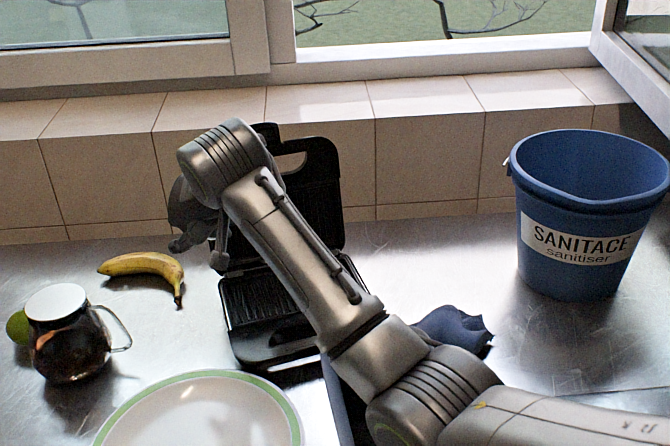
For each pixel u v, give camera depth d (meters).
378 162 1.293
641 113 1.269
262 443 0.809
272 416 0.837
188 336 0.990
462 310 0.998
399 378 0.580
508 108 1.254
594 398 0.858
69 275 1.134
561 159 1.085
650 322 0.976
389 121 1.246
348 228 1.225
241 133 0.635
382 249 1.163
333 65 1.386
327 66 1.386
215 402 0.868
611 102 1.259
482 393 0.527
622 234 0.929
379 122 1.246
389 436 0.543
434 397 0.533
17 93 1.378
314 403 0.869
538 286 1.037
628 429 0.387
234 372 0.892
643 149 1.008
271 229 0.612
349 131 1.253
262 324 0.951
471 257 1.132
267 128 1.024
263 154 0.641
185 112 1.300
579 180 1.096
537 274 1.025
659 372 0.892
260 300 1.006
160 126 1.247
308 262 0.605
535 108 1.250
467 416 0.496
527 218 0.984
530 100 1.283
